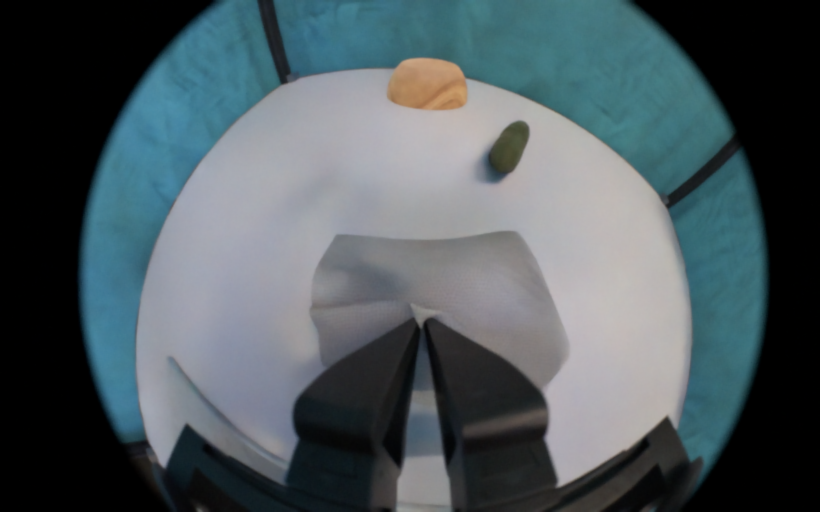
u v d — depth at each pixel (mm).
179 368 96
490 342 124
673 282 193
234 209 162
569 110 278
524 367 113
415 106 224
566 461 109
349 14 137
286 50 197
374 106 226
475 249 141
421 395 128
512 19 120
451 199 178
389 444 55
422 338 92
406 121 215
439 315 98
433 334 75
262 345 127
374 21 170
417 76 184
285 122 215
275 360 125
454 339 68
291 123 213
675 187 221
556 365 105
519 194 189
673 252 222
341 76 281
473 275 118
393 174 183
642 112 145
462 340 67
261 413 109
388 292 113
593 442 114
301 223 161
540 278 135
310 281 147
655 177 266
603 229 192
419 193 177
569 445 115
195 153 171
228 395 106
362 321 105
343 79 272
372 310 104
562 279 164
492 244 148
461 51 231
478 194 183
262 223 159
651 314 164
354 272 122
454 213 173
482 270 120
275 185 173
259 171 180
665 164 203
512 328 121
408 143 199
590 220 193
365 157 189
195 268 136
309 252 153
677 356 146
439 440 119
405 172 184
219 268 141
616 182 239
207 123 158
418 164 189
